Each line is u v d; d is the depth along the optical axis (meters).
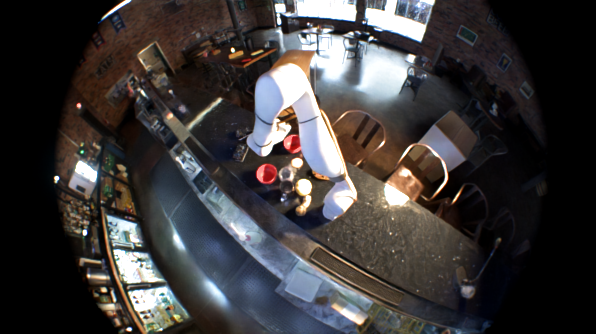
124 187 1.939
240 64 2.145
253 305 1.266
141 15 1.924
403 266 0.591
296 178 0.889
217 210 1.180
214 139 1.097
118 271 0.632
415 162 1.130
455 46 2.695
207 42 5.557
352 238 0.703
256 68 3.799
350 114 2.575
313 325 1.123
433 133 1.501
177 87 1.797
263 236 1.025
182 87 1.746
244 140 1.060
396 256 0.625
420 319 0.403
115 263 0.664
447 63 3.439
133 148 2.816
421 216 0.707
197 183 1.350
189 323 0.904
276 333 1.074
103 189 1.250
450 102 2.795
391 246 0.655
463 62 2.627
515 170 1.577
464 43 2.327
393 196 0.787
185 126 1.234
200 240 1.667
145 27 2.479
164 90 1.886
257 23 7.019
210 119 1.228
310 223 0.759
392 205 0.763
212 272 1.458
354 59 3.783
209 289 1.343
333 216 0.661
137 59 3.099
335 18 4.950
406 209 0.741
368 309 0.696
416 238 0.652
